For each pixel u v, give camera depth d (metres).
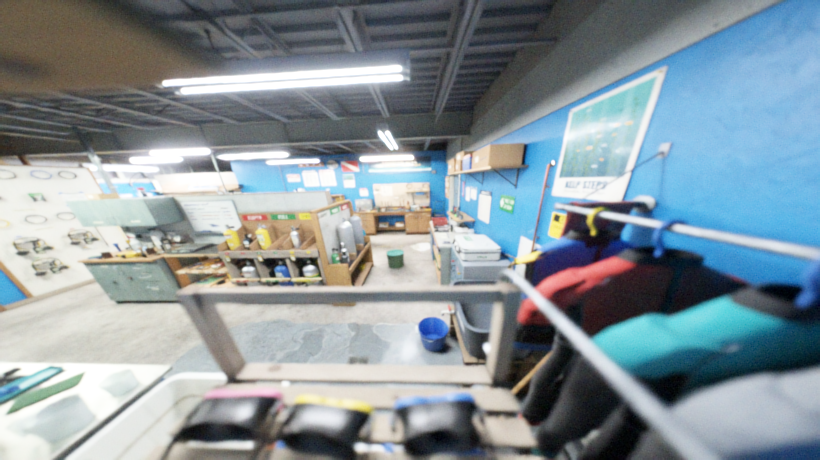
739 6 0.502
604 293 0.450
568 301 0.460
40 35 0.107
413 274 3.168
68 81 0.153
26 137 3.208
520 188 1.584
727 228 0.537
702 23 0.567
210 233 2.689
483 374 0.512
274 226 2.553
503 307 0.413
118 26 0.103
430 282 2.905
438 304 2.392
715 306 0.306
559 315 0.272
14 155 3.261
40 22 0.099
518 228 1.641
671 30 0.634
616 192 0.822
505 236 1.889
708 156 0.566
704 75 0.568
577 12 1.017
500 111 1.885
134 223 2.353
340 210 2.774
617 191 0.818
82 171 3.224
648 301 0.439
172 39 0.122
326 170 5.413
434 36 1.384
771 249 0.298
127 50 0.121
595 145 0.913
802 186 0.431
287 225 2.540
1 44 0.113
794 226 0.442
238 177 5.584
